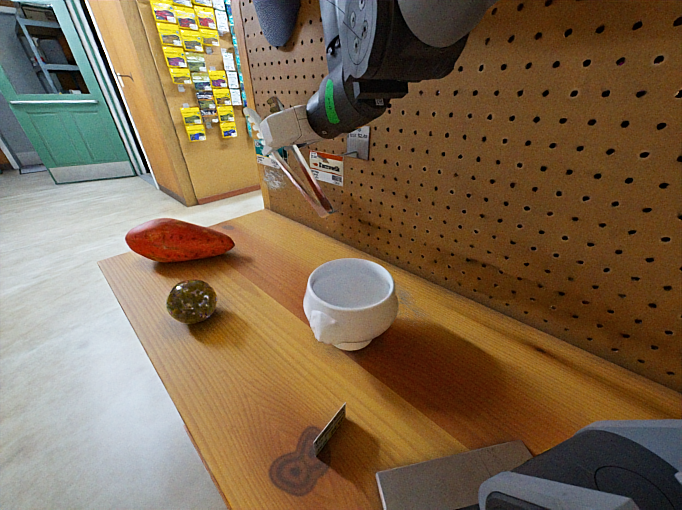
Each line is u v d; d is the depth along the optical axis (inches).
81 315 60.98
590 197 11.85
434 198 16.88
